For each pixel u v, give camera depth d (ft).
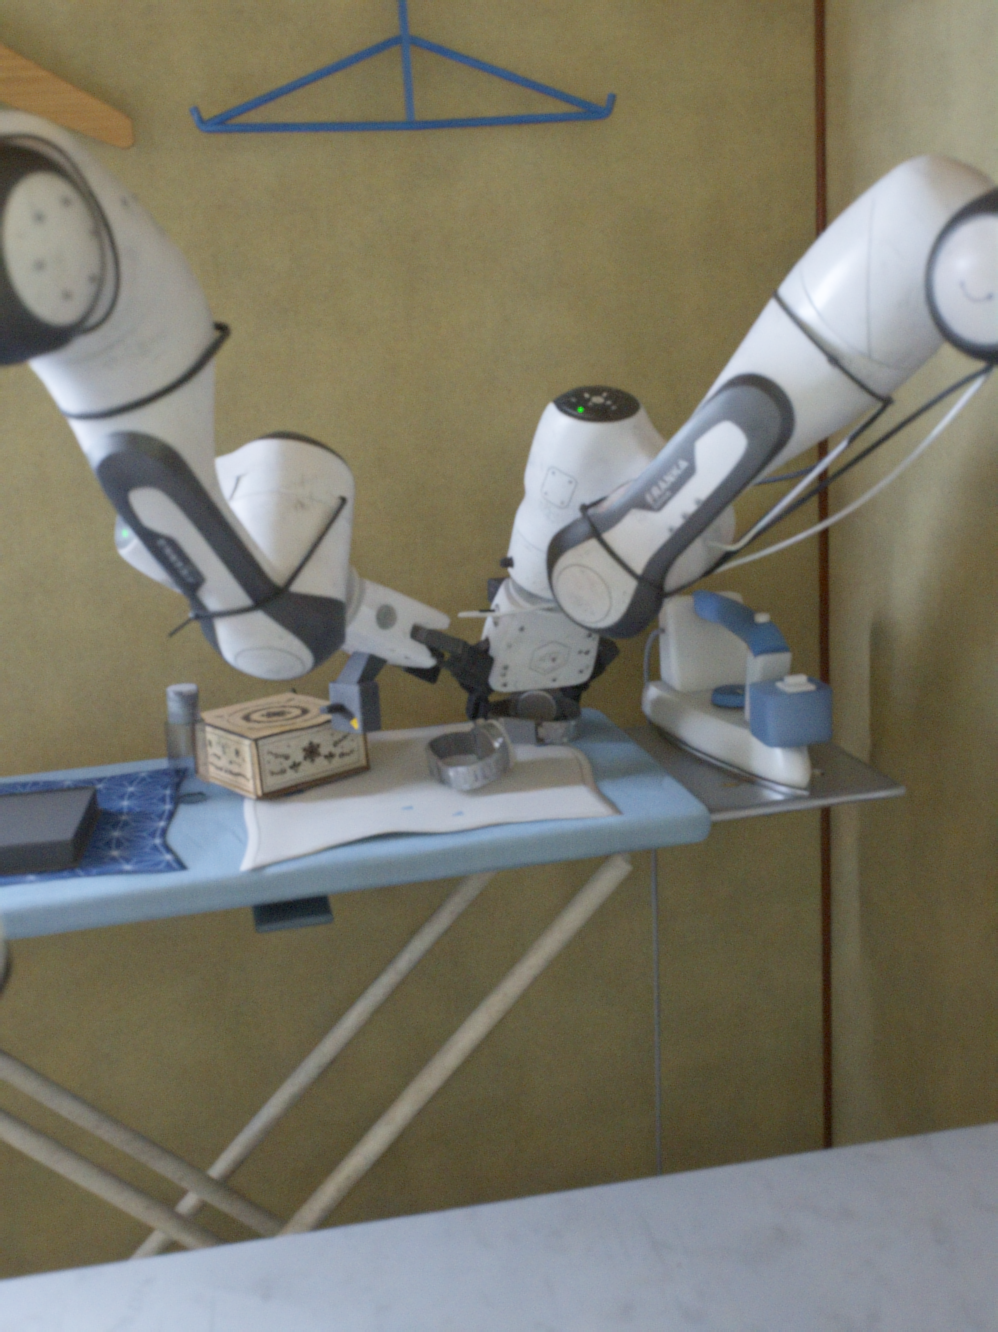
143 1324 2.884
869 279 2.991
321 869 3.556
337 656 4.783
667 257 4.730
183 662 4.675
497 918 5.122
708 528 3.700
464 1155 5.304
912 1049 4.846
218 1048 4.998
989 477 3.991
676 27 4.574
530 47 4.489
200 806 4.023
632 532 3.431
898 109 4.255
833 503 4.980
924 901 4.645
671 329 4.787
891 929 4.902
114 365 2.698
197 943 4.897
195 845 3.721
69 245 2.166
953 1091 4.593
